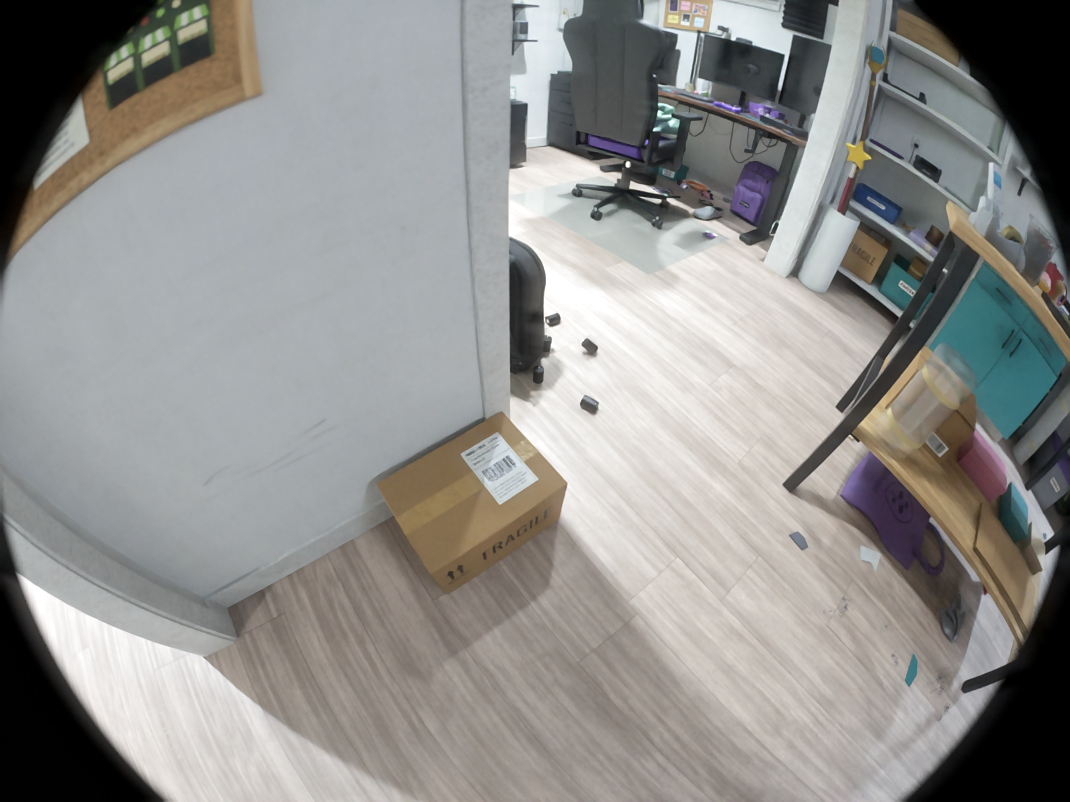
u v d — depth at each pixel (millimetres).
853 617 760
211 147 269
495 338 770
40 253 157
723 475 1071
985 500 624
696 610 823
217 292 381
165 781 317
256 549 708
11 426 182
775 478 1063
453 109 424
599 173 2649
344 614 782
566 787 556
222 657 644
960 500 638
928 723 455
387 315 591
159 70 158
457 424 901
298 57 263
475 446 876
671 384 1292
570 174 2589
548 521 932
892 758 429
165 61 156
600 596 853
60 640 420
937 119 889
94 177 172
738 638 769
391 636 764
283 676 655
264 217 368
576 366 1326
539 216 2068
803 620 778
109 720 350
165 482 460
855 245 1691
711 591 853
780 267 1833
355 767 544
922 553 848
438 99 402
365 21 275
